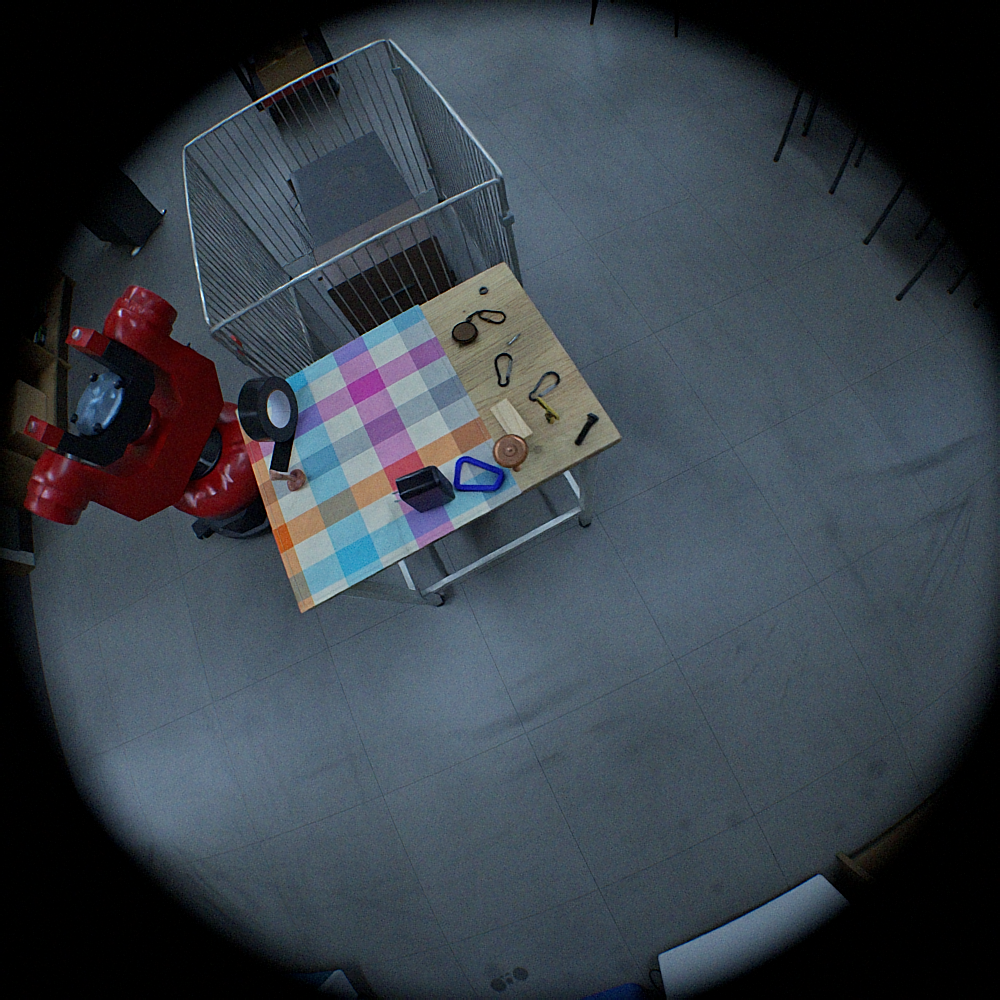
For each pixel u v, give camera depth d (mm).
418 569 1358
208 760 1301
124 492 991
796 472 1269
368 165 1202
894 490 1214
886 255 1398
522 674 1243
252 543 1461
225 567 1454
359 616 1348
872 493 1222
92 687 1422
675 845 1079
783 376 1345
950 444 1216
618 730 1173
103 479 931
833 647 1141
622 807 1123
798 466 1273
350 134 1926
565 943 1050
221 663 1374
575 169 1667
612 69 1812
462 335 751
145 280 1895
